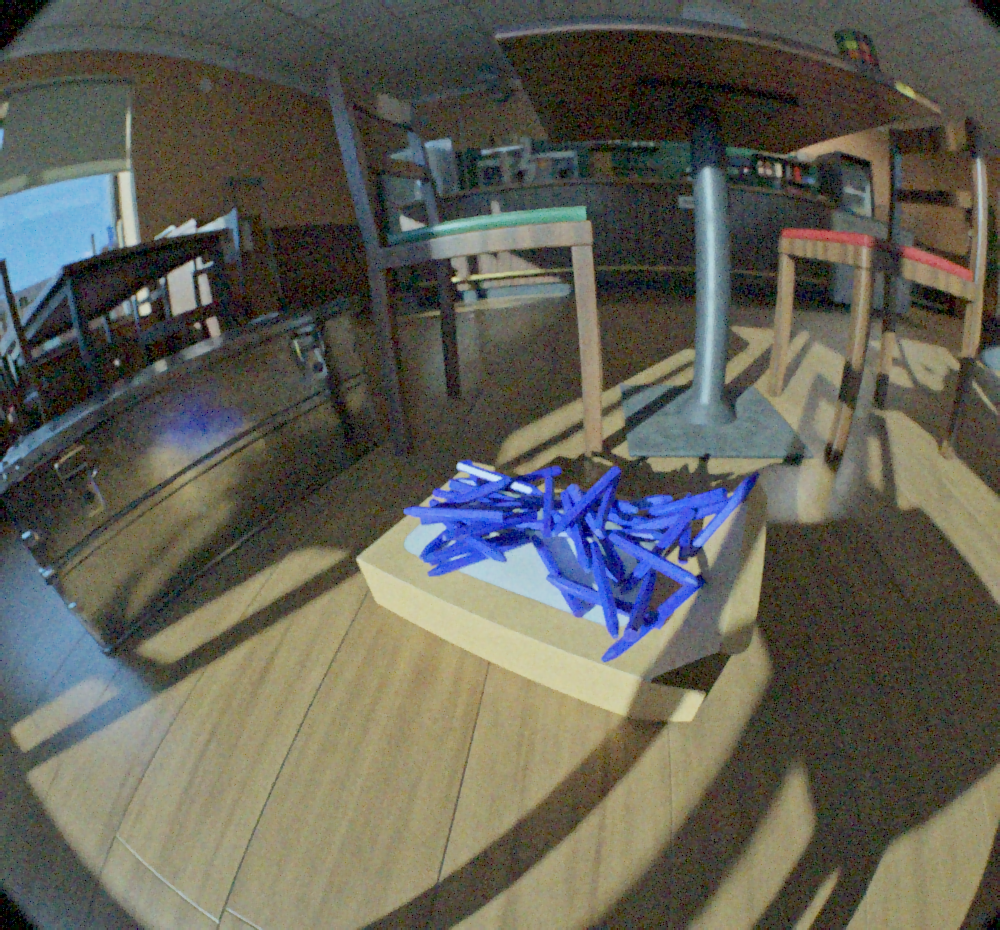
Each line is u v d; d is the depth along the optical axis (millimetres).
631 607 354
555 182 2542
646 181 2424
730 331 1666
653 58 360
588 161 4157
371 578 487
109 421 397
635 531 432
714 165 579
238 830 235
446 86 3597
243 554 631
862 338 546
